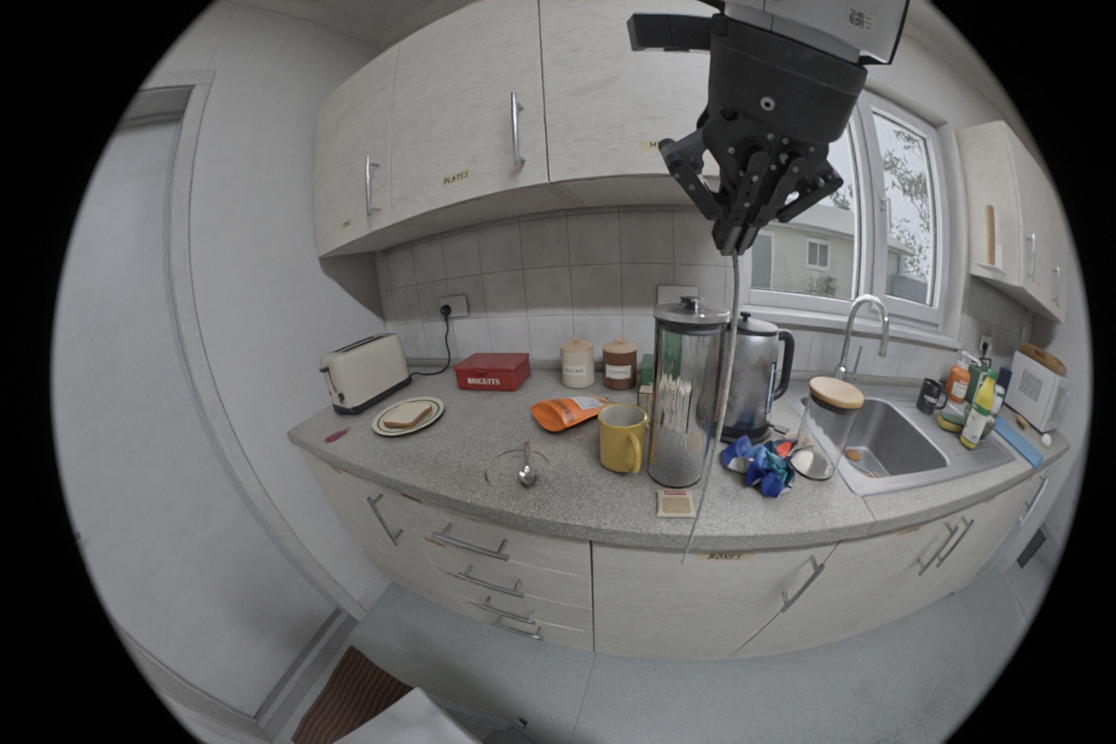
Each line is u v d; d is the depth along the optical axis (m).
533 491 0.455
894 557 0.295
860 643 0.446
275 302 0.596
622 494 0.436
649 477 0.467
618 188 0.536
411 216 0.566
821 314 0.709
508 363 0.824
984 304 0.329
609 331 0.874
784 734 0.276
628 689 0.623
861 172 0.499
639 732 0.457
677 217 0.695
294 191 0.554
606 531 0.380
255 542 0.532
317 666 0.495
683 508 0.386
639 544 0.376
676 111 0.363
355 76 0.406
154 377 0.231
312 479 0.743
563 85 0.383
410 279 0.976
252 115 0.262
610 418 0.522
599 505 0.419
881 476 0.504
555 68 0.366
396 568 0.805
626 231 0.746
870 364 0.658
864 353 0.655
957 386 0.430
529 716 0.536
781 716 0.350
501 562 0.535
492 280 0.901
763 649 0.523
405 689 0.550
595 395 0.771
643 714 0.521
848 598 0.368
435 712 0.190
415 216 0.574
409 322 1.052
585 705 0.578
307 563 0.633
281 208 0.530
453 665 0.699
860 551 0.312
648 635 0.558
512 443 0.587
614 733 0.465
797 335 0.717
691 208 0.674
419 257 0.931
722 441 0.535
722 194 0.158
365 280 0.963
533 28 0.320
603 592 0.495
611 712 0.544
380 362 0.791
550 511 0.413
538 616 0.632
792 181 0.113
